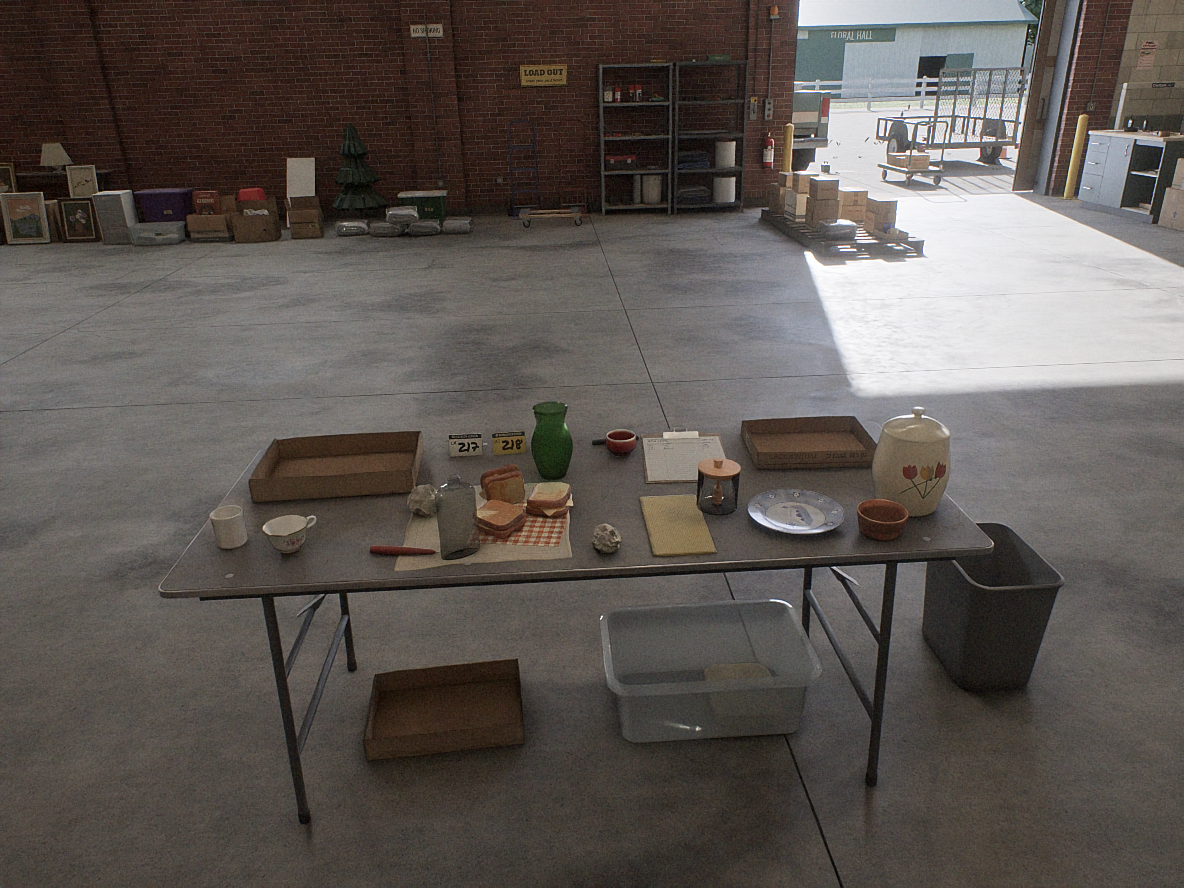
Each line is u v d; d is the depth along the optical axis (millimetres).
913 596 2965
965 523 1935
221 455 4258
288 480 2107
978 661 2449
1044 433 4241
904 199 11875
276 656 1918
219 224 10042
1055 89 11487
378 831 2095
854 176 14567
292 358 5735
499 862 2003
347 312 6846
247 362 5679
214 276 8284
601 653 2718
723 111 11183
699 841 2043
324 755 2337
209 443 4405
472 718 2451
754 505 2004
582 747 2339
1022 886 1908
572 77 10913
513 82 10896
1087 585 2999
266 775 2275
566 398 4882
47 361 5820
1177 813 2082
